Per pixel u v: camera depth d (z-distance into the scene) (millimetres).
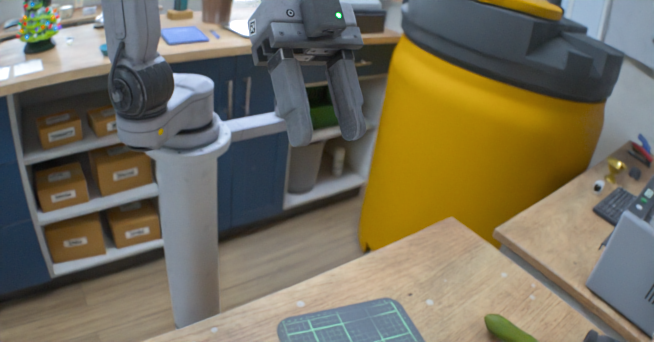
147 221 1728
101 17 1591
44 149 1333
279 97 395
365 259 832
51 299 1532
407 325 696
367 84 2231
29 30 1250
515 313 738
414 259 846
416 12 1488
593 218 1159
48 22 1267
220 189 1818
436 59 1464
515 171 1428
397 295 758
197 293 923
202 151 734
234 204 1903
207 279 919
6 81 1084
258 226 2130
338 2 384
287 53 381
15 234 1323
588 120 1371
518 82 1321
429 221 1656
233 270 1868
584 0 1995
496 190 1478
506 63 1286
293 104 375
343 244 2106
